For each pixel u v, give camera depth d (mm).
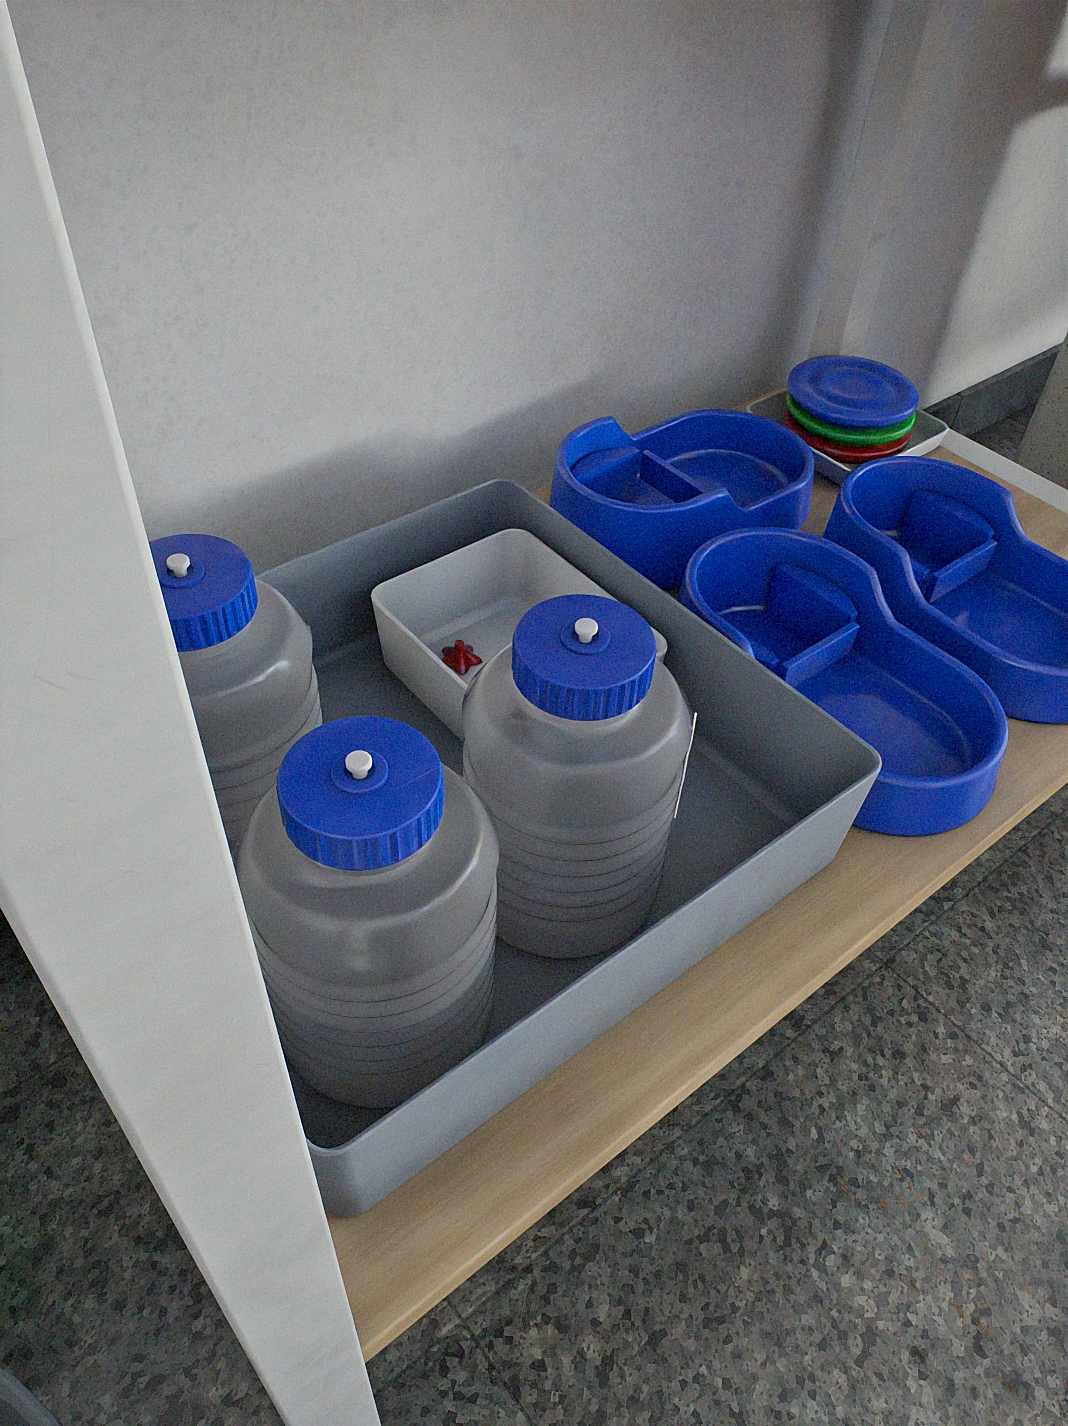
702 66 787
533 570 730
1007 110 1064
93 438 122
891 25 820
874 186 888
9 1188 701
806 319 1055
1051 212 1239
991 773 622
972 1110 767
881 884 607
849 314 961
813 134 905
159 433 682
